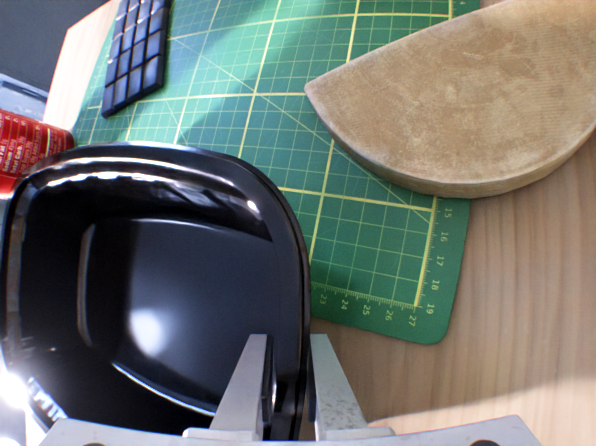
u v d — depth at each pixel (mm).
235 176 104
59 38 730
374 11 162
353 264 152
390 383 141
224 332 174
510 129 106
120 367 205
